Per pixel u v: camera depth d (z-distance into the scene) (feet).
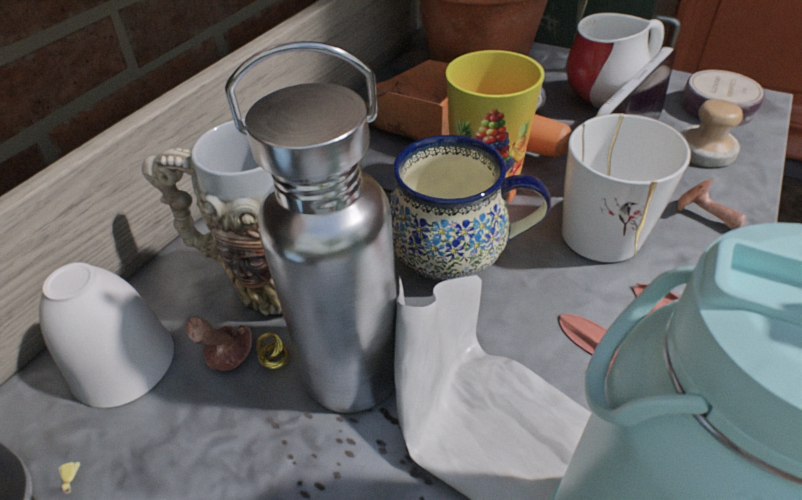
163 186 1.342
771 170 1.793
